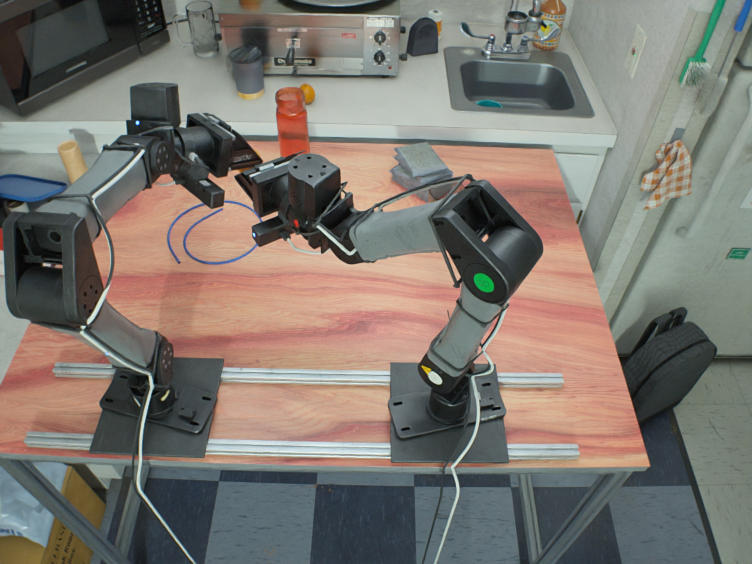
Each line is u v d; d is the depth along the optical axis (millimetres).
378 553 1679
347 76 1676
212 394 969
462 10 1916
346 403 1008
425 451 926
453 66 1732
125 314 1119
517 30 1568
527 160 1490
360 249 800
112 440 916
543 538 1720
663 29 1269
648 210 1519
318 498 1783
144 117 830
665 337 1729
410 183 1365
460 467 939
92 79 1603
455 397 905
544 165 1479
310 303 1153
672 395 1865
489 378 1008
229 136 909
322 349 1082
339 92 1616
